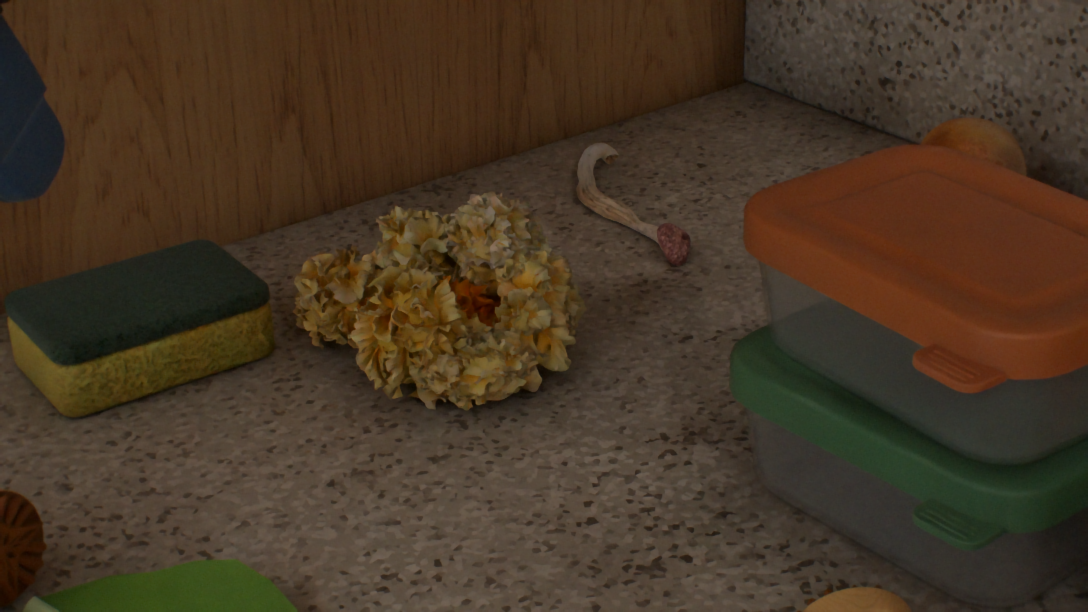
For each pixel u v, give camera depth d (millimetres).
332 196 883
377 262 741
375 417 702
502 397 702
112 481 664
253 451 681
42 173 551
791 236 586
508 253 723
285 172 861
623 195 894
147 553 622
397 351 690
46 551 624
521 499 647
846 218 598
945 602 588
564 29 941
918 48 924
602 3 952
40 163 551
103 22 774
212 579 584
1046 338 521
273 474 666
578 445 680
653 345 751
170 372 721
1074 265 562
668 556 613
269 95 840
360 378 730
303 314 737
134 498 653
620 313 778
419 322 693
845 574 602
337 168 879
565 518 635
